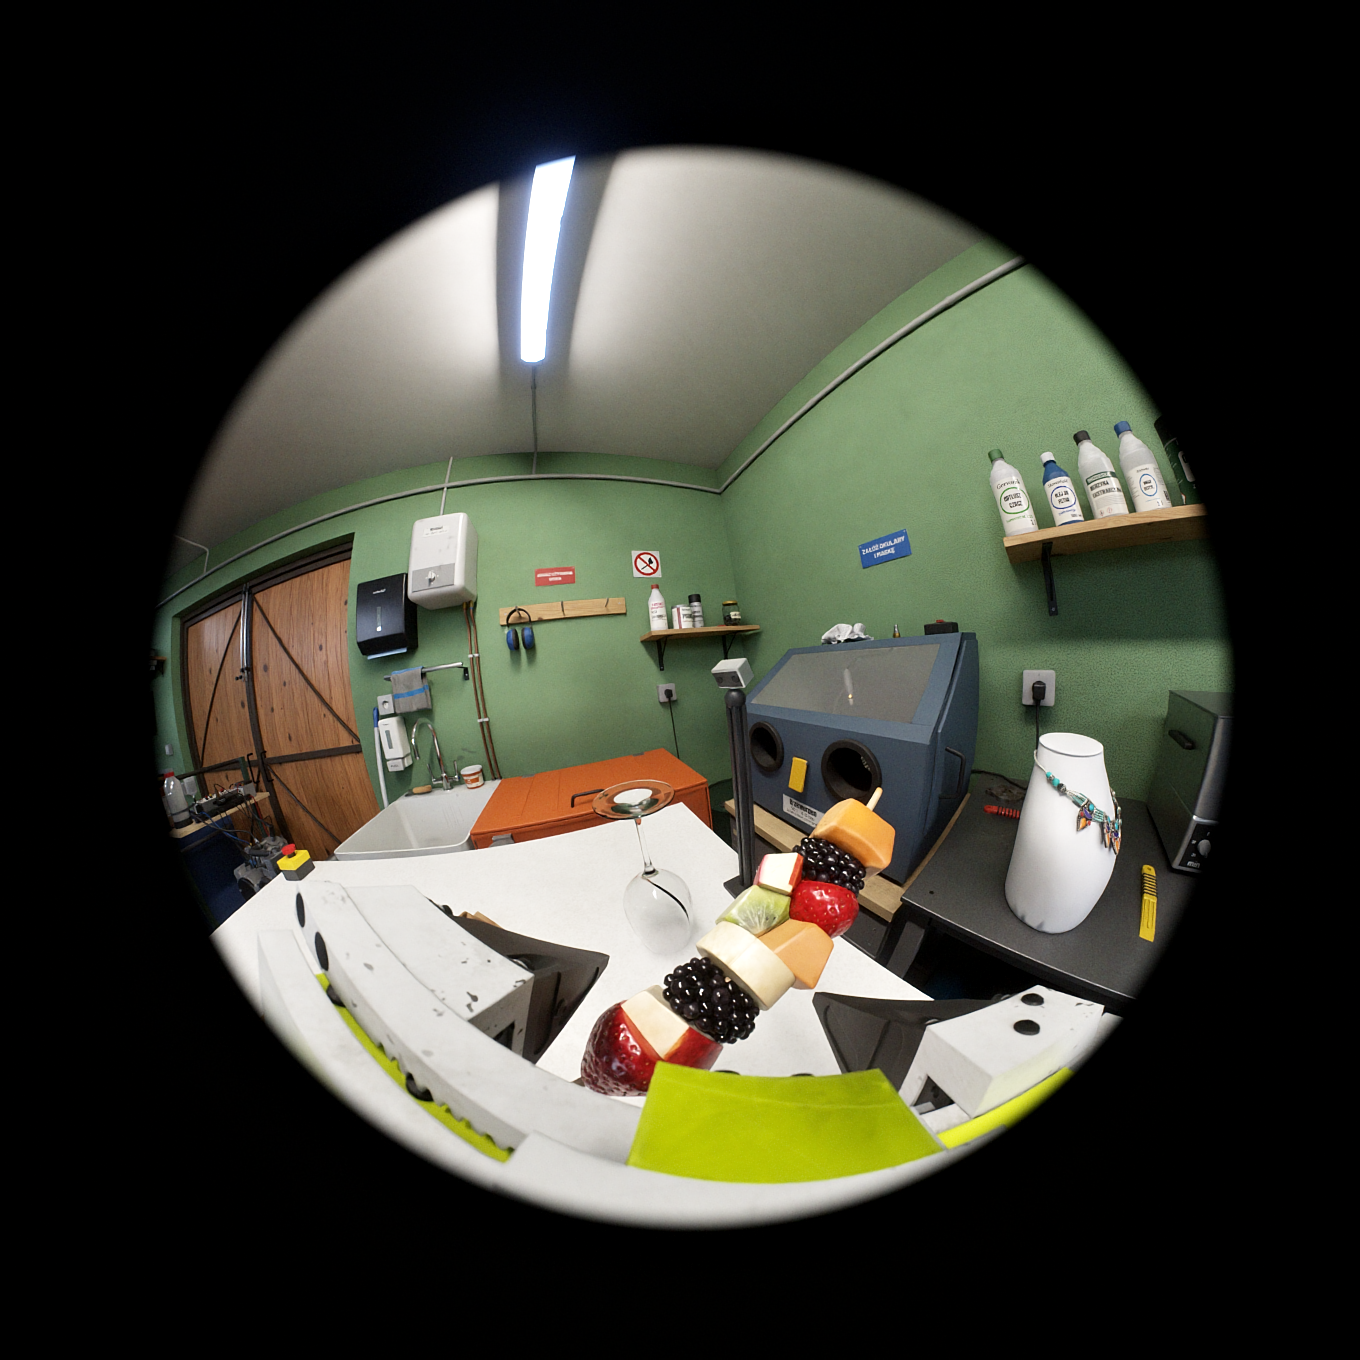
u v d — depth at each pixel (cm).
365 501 67.1
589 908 34.8
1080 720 28.1
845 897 7.4
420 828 81.8
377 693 82.1
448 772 99.0
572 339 49.2
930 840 41.1
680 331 53.7
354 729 82.2
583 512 121.8
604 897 37.5
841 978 18.6
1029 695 39.2
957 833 37.7
